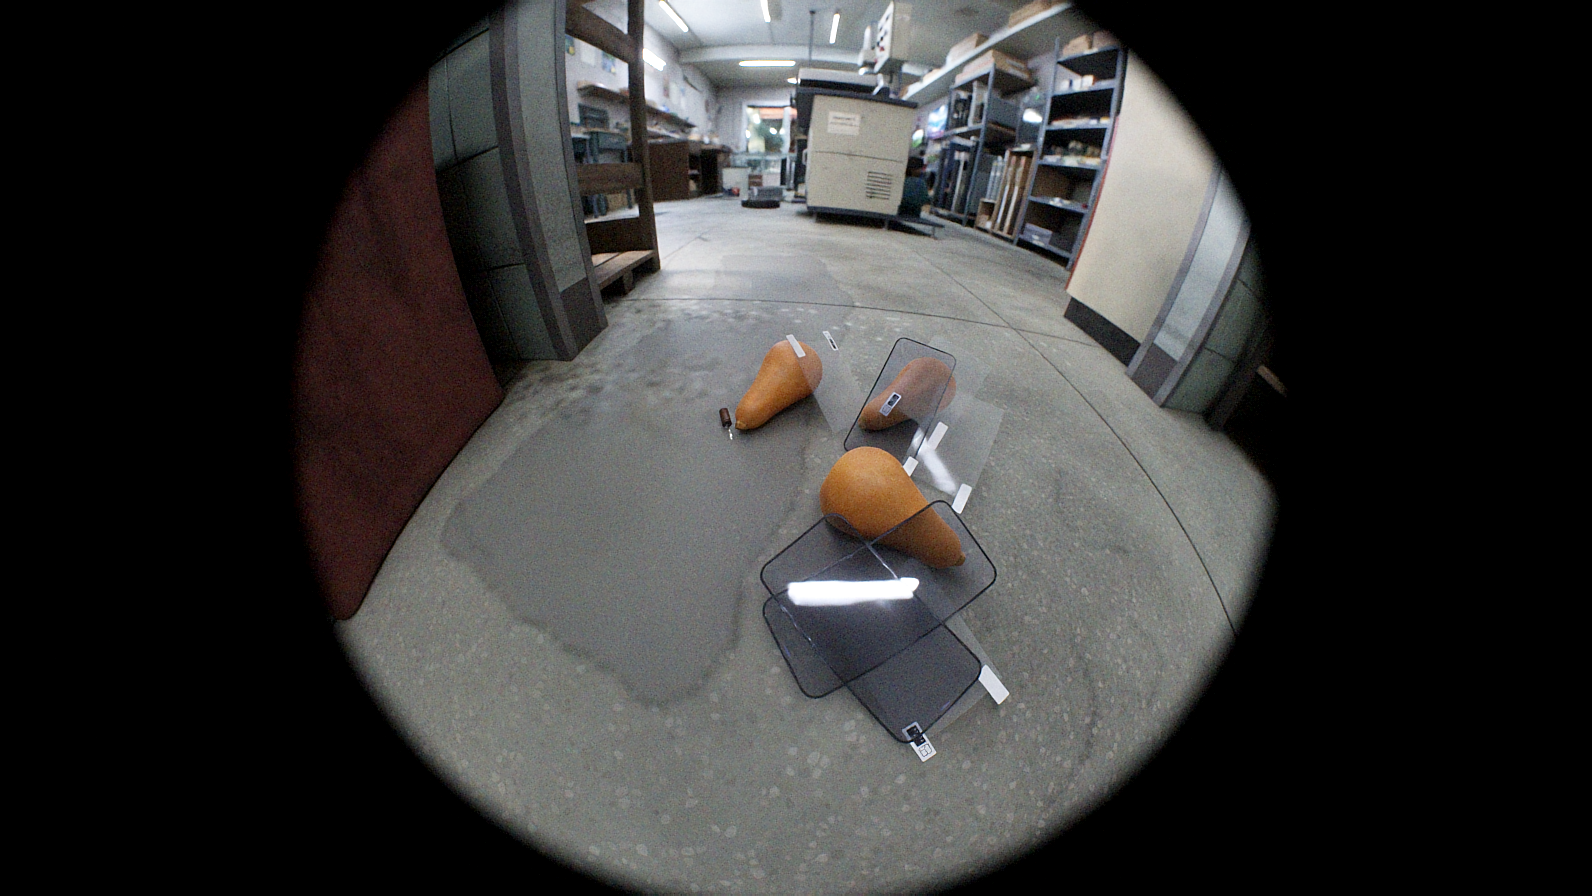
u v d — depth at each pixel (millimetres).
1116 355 567
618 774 103
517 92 189
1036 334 598
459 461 258
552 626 163
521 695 123
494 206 263
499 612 160
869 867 70
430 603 147
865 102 1172
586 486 256
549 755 101
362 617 110
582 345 441
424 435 217
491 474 252
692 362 418
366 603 121
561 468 268
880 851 77
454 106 167
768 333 493
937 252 1241
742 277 726
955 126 2925
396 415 182
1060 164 1542
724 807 98
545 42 183
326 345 102
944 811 91
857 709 143
